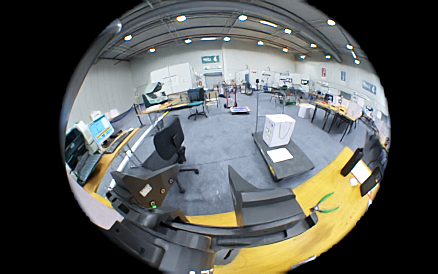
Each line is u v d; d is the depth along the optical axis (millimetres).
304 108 2471
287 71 13437
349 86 4468
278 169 932
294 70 13677
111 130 727
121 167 1096
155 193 69
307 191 232
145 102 2023
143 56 7934
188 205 783
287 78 7692
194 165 1324
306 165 889
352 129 1664
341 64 3893
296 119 2540
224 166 1289
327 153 1162
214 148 1652
